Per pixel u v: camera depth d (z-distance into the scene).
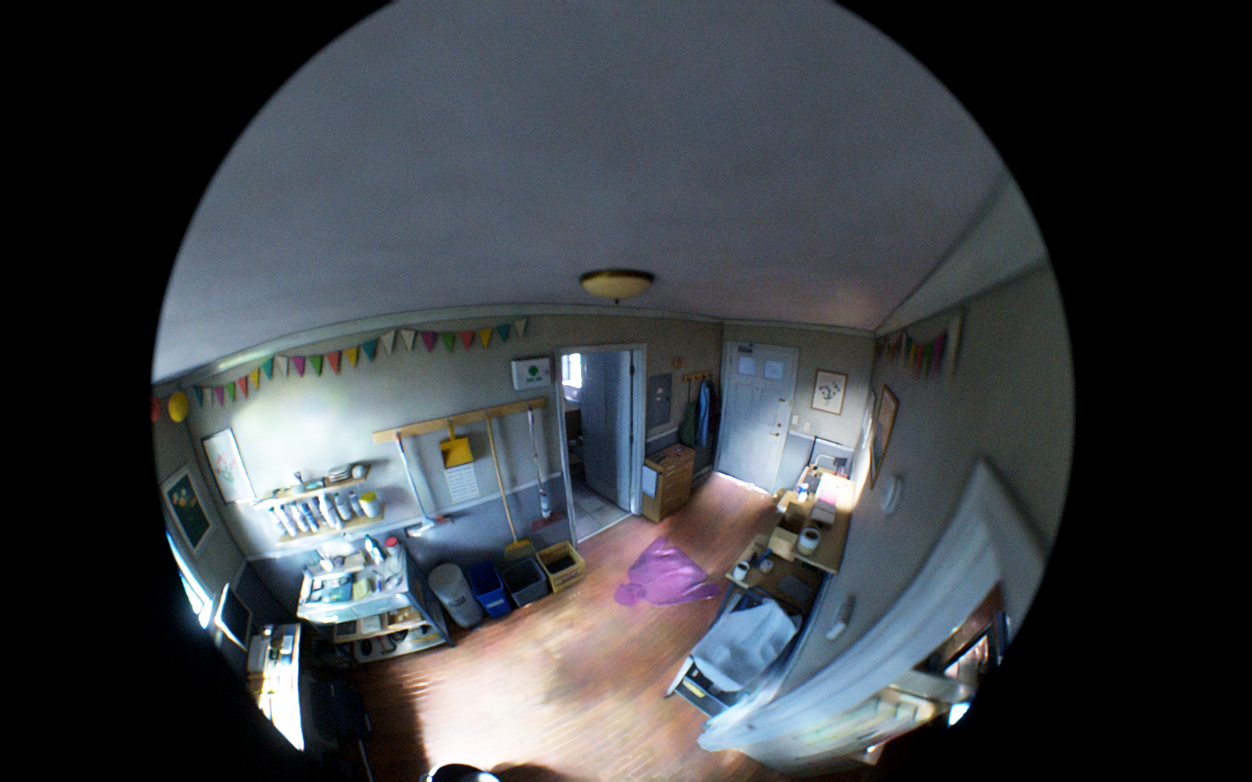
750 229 0.400
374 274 0.460
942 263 0.190
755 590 1.188
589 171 0.251
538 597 1.905
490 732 0.687
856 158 0.114
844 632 0.369
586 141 0.188
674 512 3.125
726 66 0.070
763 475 3.359
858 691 0.168
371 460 1.209
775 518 1.612
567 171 0.247
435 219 0.305
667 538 2.686
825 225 0.296
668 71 0.087
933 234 0.145
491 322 1.578
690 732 0.759
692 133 0.166
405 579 1.096
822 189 0.200
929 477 0.301
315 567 0.850
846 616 0.408
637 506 3.069
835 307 1.091
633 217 0.405
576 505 3.311
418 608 1.089
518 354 1.758
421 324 1.286
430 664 1.060
